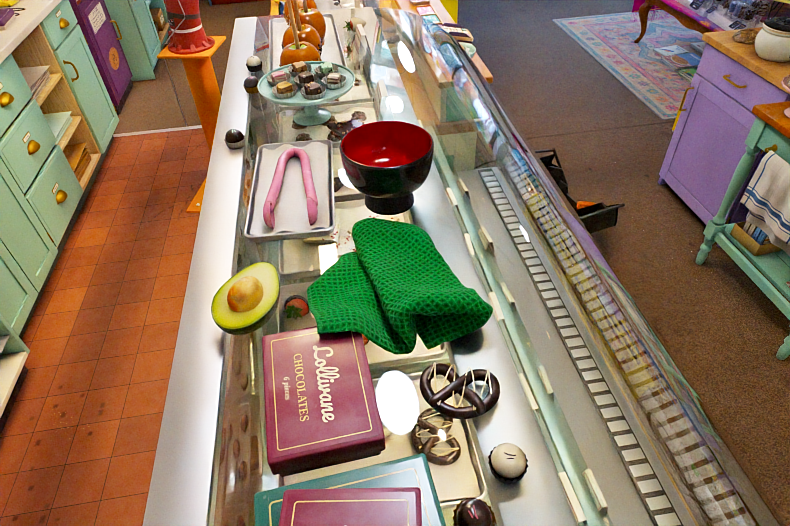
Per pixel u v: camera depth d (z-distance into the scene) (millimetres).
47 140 2554
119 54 3852
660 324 2211
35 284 2301
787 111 1921
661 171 2865
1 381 1962
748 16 3214
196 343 564
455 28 1721
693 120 2570
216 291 620
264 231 690
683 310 2263
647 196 2859
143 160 3304
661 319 2231
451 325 552
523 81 3944
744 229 2232
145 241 2723
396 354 539
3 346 1956
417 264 610
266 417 458
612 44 4381
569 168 3081
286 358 502
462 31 1713
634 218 2726
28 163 2369
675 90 3740
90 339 2255
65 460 1856
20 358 2038
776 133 1929
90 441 1906
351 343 513
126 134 3549
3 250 2117
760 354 2085
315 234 679
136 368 2136
